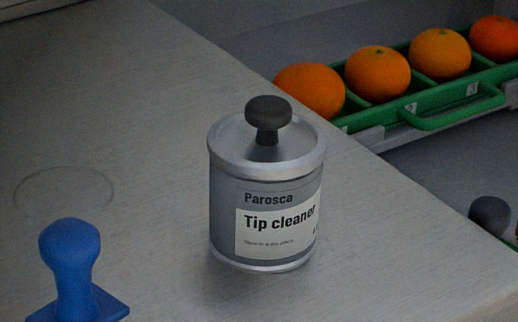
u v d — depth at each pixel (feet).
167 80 2.265
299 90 2.684
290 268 1.755
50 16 2.503
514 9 3.491
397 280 1.758
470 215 2.382
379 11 3.736
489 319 1.820
